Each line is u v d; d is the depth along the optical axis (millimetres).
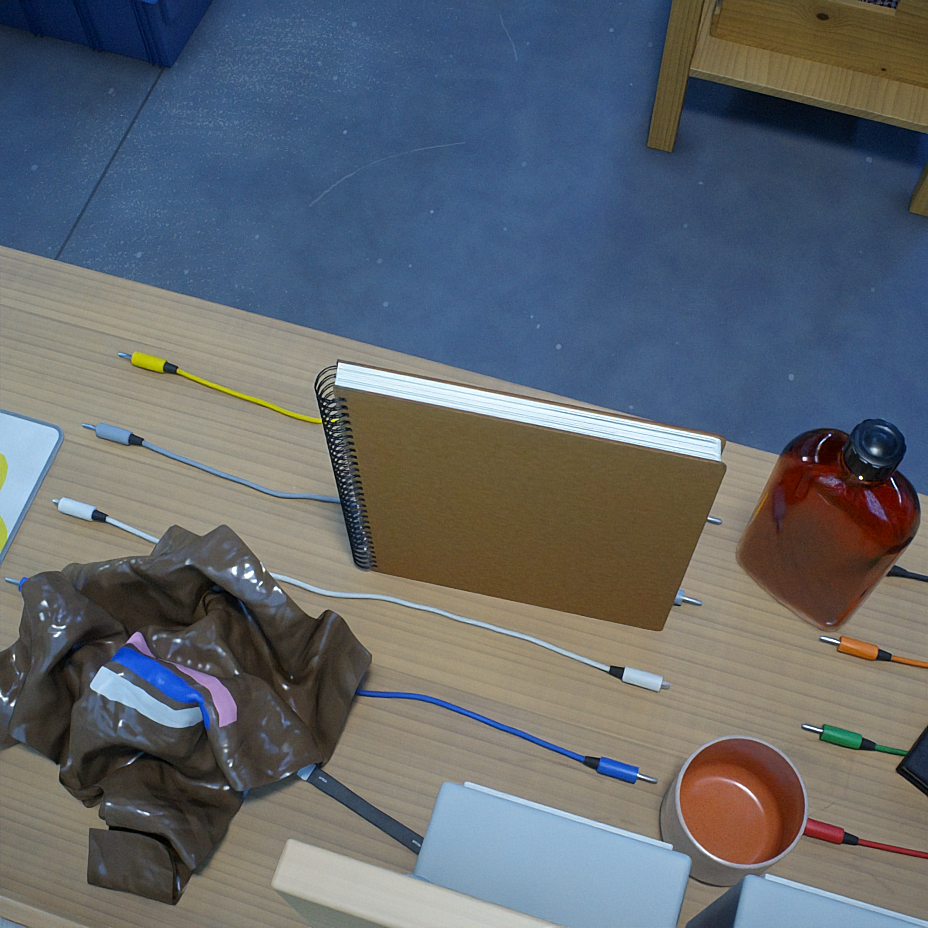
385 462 735
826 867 811
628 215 2103
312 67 2247
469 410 662
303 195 2121
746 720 854
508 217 2101
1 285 1009
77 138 2177
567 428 658
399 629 882
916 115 1944
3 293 1005
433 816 482
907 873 809
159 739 773
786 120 2196
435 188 2127
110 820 765
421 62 2253
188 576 815
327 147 2166
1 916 770
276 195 2121
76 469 936
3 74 2243
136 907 799
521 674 868
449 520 790
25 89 2227
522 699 860
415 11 2308
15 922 769
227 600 843
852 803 829
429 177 2138
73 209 2109
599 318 2014
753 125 2190
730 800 829
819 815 826
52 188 2129
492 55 2260
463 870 473
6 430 949
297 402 961
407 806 828
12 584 896
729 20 1973
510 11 2308
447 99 2214
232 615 837
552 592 859
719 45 2006
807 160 2157
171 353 981
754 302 2028
